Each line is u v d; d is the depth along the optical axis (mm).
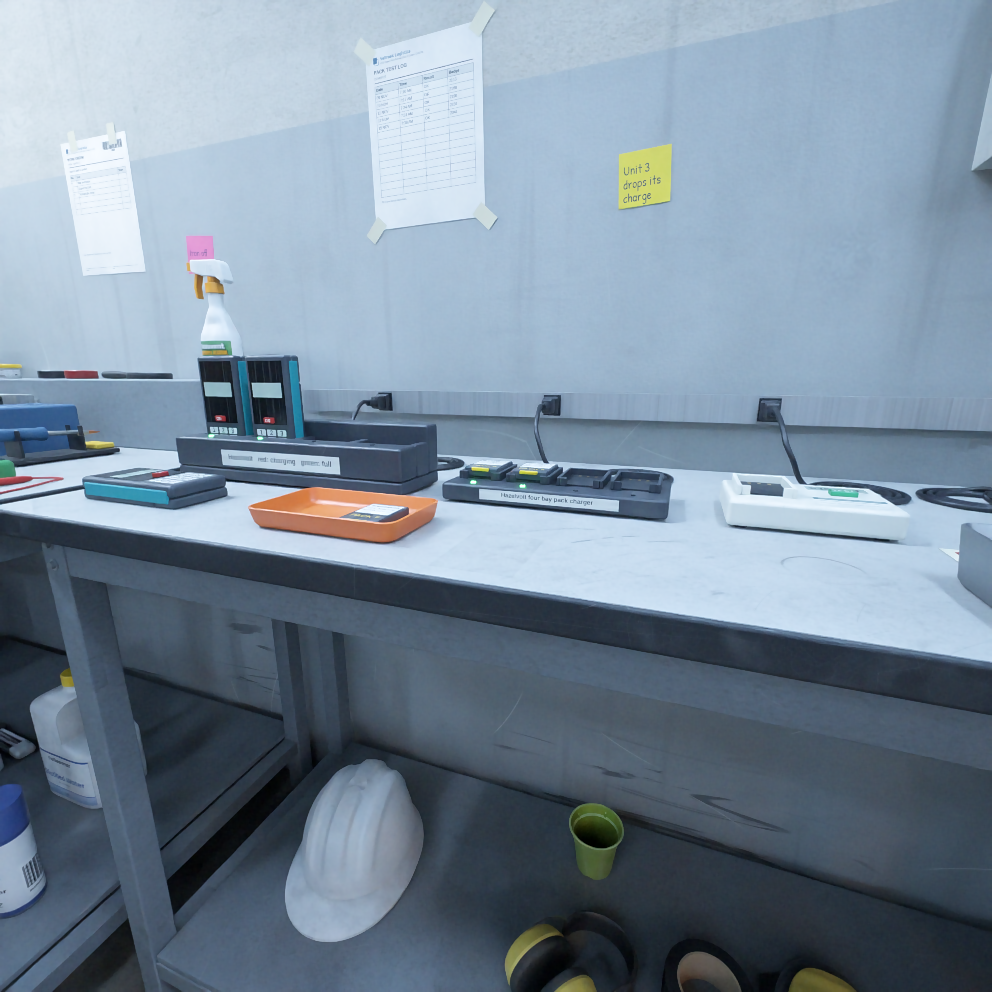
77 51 1061
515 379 891
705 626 312
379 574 392
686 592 349
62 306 1255
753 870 877
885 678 283
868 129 650
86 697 642
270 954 748
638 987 709
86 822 968
